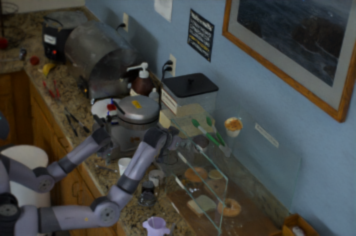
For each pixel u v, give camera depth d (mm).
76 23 3634
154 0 3278
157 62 3400
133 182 1987
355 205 2106
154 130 2012
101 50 3201
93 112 3167
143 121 2843
